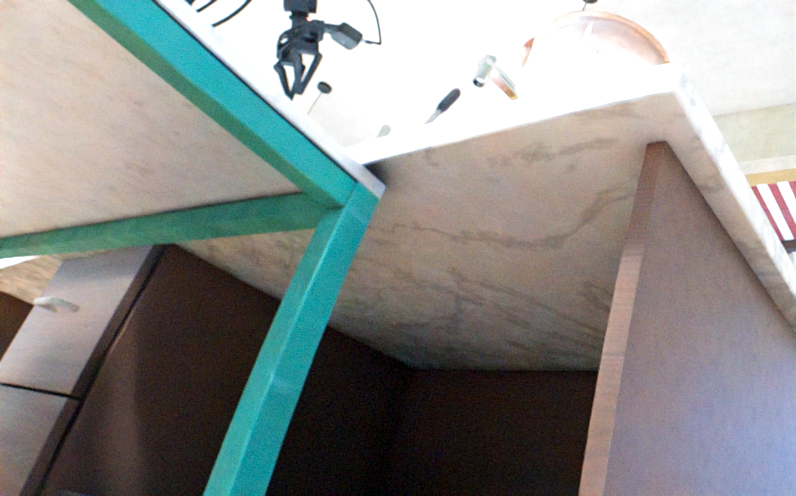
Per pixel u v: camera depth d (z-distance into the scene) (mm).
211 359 733
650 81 430
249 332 801
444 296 776
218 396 735
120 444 590
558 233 602
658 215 438
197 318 720
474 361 1044
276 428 373
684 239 480
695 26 2544
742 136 2915
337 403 946
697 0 2419
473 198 551
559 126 454
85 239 572
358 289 783
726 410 526
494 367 1065
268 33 2524
